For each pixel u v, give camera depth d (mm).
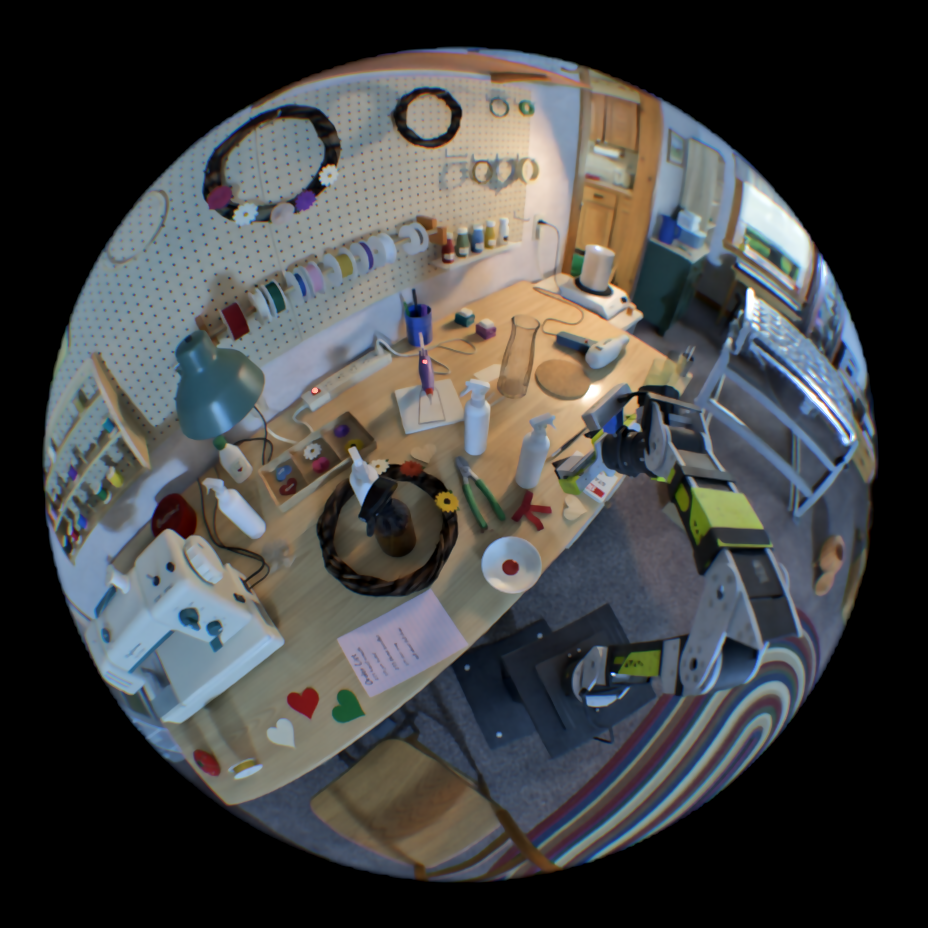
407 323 986
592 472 500
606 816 764
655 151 1303
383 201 694
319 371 941
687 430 361
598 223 2744
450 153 694
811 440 1224
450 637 598
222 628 435
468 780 824
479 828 545
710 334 2527
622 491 1643
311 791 854
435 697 1145
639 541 1493
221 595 441
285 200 528
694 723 972
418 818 565
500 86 555
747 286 2129
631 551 1468
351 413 857
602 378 977
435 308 1115
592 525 1546
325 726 489
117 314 382
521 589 629
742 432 1599
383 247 684
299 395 937
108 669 238
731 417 1633
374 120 495
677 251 1841
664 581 1377
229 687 505
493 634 1289
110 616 297
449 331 1092
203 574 401
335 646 581
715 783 689
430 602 636
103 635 264
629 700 505
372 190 651
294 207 501
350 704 517
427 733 1060
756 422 1937
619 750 968
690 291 2328
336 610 621
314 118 368
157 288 435
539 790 900
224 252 510
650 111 1002
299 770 425
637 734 997
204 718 448
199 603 388
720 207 1991
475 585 655
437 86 480
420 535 713
